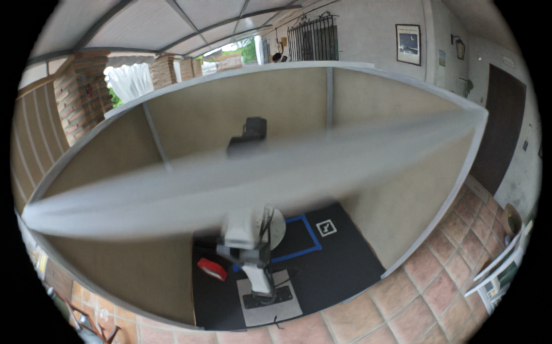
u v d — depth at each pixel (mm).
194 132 736
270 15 3323
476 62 986
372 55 1758
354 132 78
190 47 3830
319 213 924
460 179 236
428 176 362
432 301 612
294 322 861
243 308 503
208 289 578
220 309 498
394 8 1068
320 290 558
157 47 2171
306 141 74
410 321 567
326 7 2140
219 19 2339
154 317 236
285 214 945
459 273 657
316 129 895
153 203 51
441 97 270
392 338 507
